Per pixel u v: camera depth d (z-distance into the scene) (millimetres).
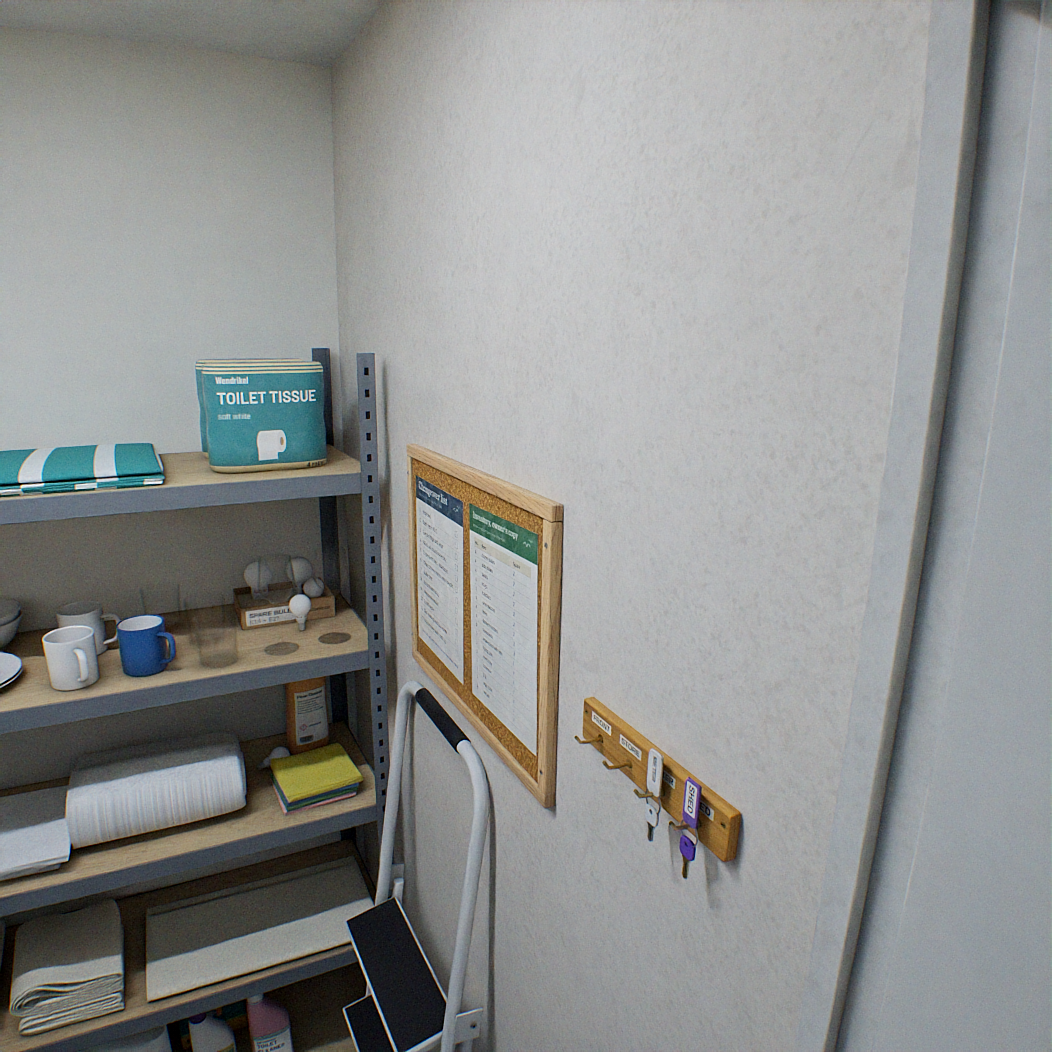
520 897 1100
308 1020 1872
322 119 1591
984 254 331
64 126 1377
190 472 1384
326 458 1478
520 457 951
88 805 1365
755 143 549
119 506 1227
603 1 694
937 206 336
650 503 716
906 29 430
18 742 1585
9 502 1148
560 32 766
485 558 1050
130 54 1398
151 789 1417
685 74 607
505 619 1011
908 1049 347
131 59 1401
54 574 1549
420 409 1267
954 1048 323
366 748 1895
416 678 1445
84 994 1415
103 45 1374
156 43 1413
